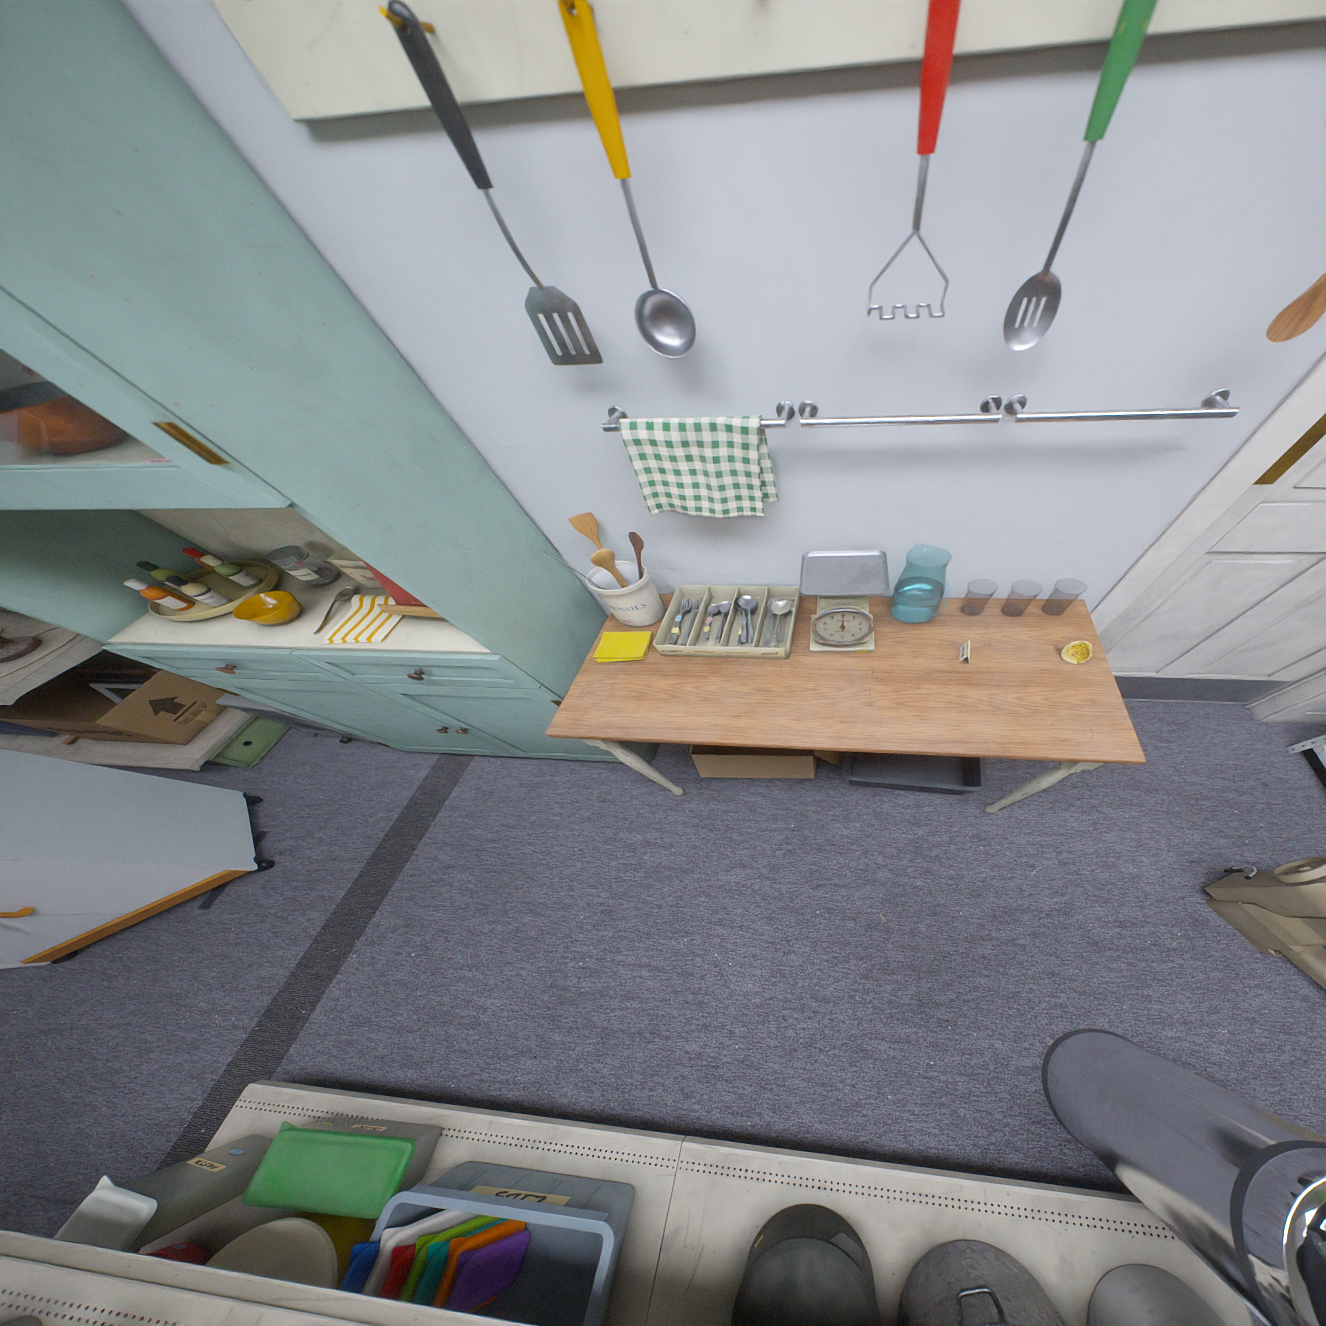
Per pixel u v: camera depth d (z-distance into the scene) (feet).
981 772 4.717
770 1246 2.603
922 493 2.800
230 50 1.437
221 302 1.606
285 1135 3.025
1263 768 5.090
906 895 4.491
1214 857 4.546
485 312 2.061
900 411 2.342
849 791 5.202
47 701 5.291
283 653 3.154
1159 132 1.455
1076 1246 2.755
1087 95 1.399
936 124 1.360
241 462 1.689
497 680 3.335
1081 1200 2.867
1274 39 1.288
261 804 5.533
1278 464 2.674
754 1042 3.851
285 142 1.614
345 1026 4.087
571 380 2.316
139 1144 3.673
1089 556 3.189
